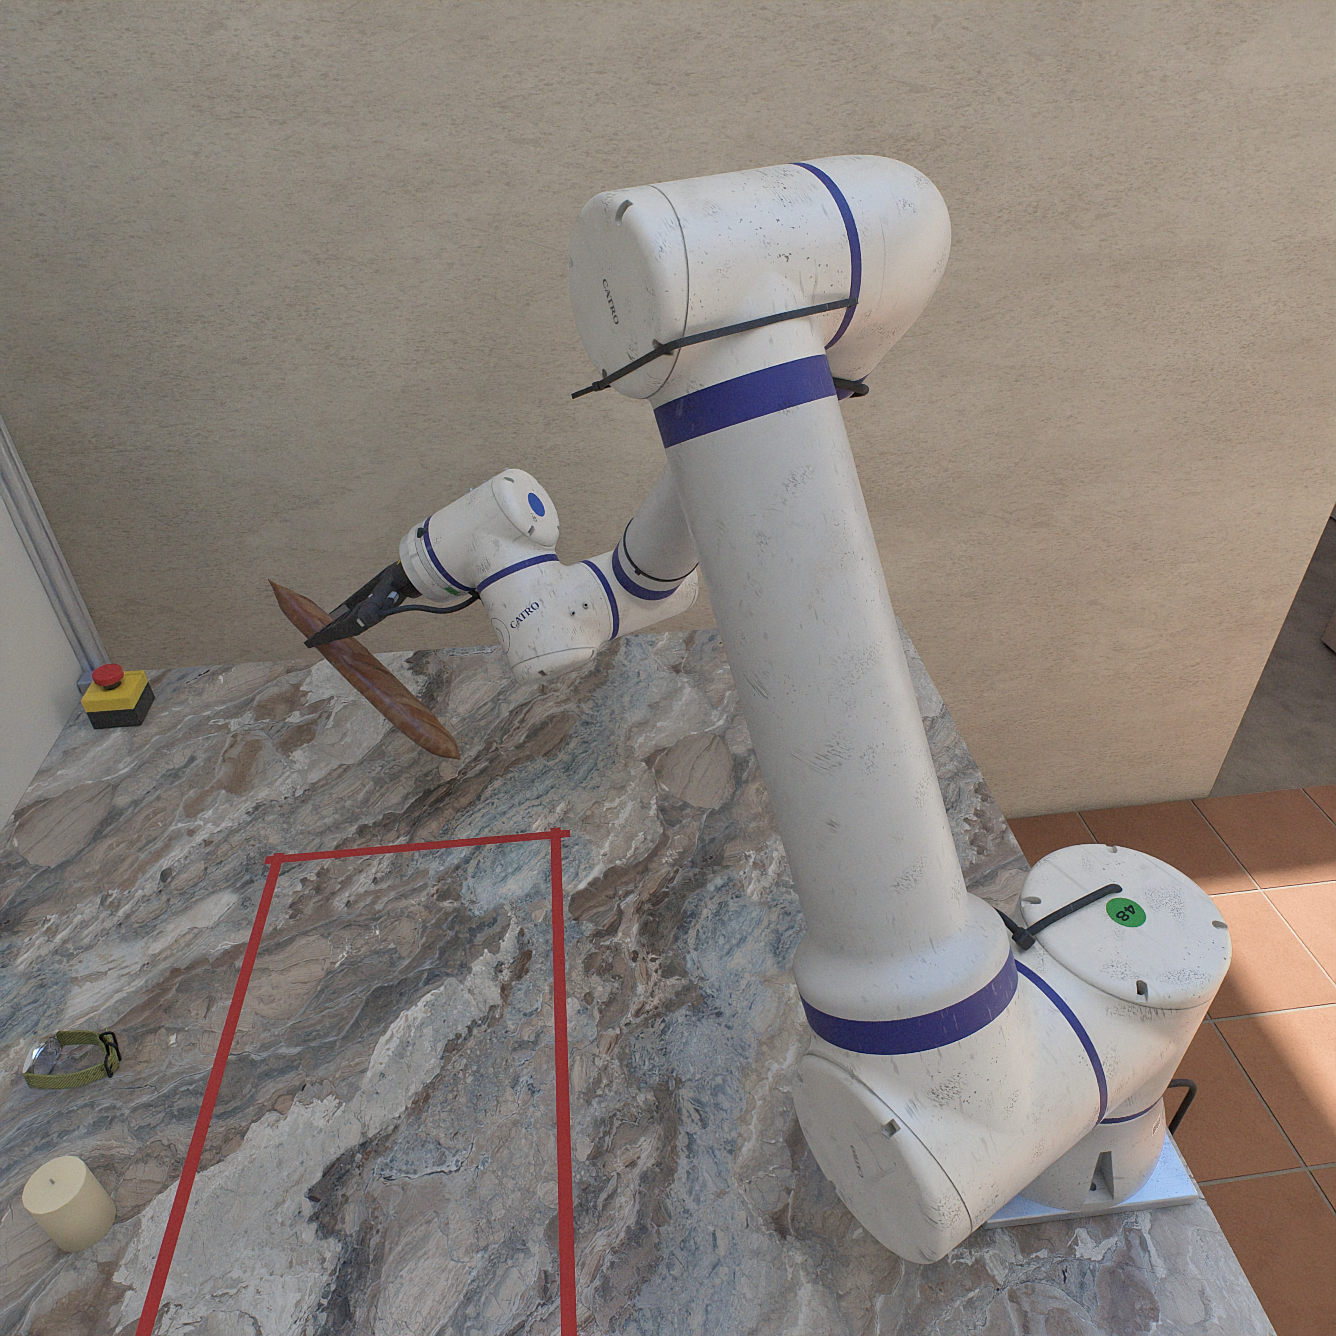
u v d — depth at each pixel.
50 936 1.147
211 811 1.309
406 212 1.459
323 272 1.493
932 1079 0.657
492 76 1.371
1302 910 2.203
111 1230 0.885
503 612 1.098
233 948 1.130
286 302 1.511
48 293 1.461
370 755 1.394
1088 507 1.926
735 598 0.631
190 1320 0.826
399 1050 1.024
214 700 1.499
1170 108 1.510
